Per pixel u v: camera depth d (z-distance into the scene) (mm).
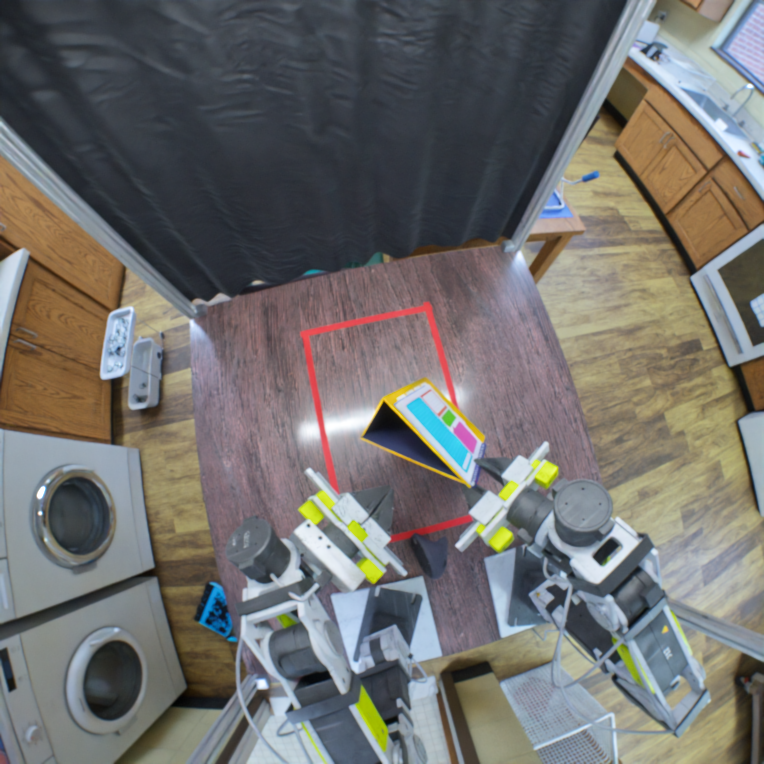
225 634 1265
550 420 773
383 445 477
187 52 271
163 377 1656
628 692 272
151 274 625
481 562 685
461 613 652
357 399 789
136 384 1596
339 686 245
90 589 914
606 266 1857
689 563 1343
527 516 367
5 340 840
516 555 667
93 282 1518
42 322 1070
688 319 1766
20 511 728
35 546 743
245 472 741
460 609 655
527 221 772
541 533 347
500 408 782
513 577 658
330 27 302
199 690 1188
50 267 1168
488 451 755
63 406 1150
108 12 192
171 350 1700
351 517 398
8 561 621
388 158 570
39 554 748
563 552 295
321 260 836
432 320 843
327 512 388
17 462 767
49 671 587
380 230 805
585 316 1752
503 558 675
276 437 764
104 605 949
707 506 1429
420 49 346
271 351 822
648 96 1561
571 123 484
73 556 867
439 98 448
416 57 359
